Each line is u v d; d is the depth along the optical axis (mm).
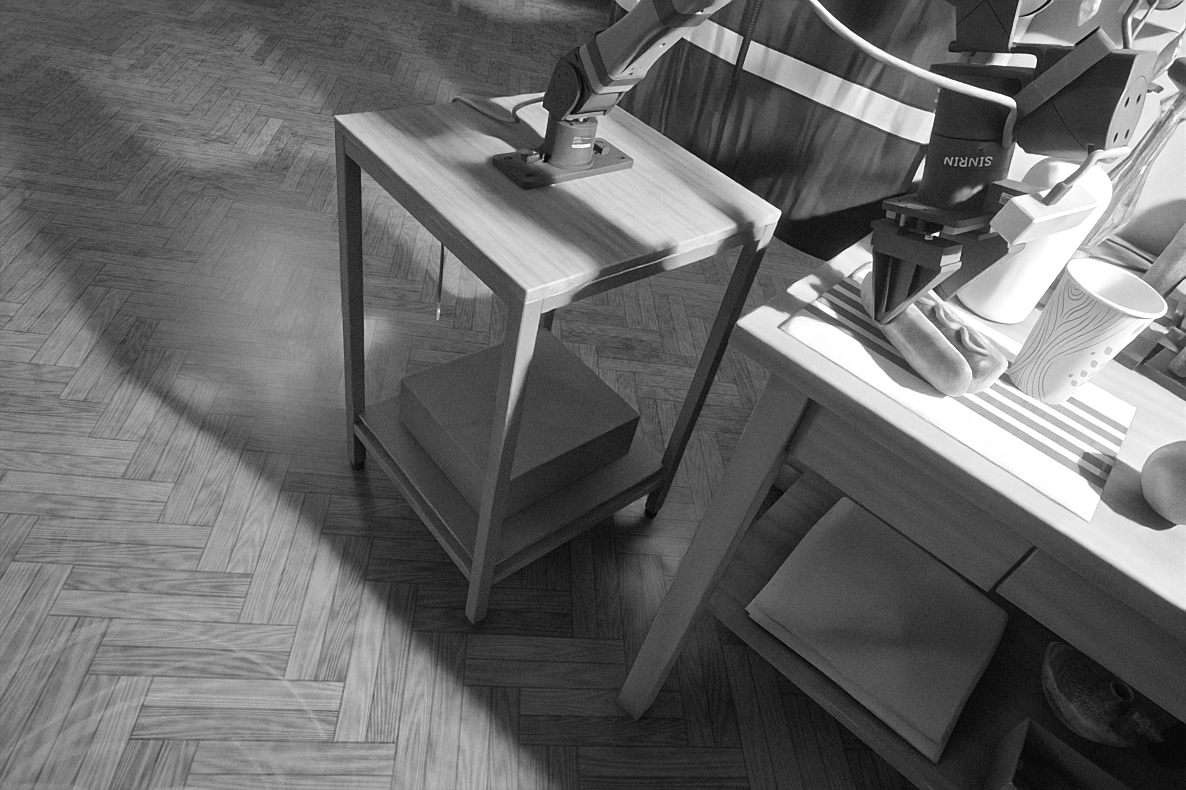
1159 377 715
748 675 1232
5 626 1048
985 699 1035
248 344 1563
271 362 1538
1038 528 547
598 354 1782
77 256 1656
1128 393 695
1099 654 606
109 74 2312
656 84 1225
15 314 1489
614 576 1322
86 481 1244
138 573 1145
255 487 1305
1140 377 722
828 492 1277
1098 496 569
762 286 2177
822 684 1000
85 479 1247
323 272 1797
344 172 974
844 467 700
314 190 2061
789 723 1184
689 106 1196
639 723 1134
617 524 1411
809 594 1077
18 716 969
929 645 1042
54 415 1329
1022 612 1167
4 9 2496
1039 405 646
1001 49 517
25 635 1045
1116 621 585
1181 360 709
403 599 1205
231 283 1697
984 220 570
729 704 1187
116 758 957
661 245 869
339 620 1156
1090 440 622
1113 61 479
